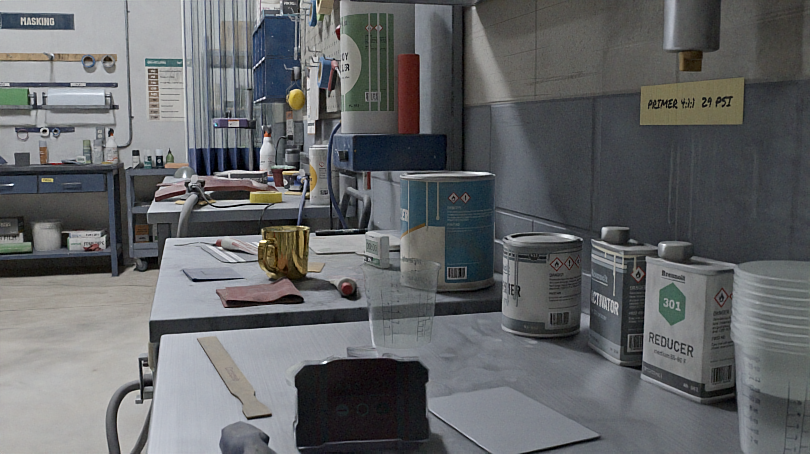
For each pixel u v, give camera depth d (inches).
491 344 38.46
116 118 262.23
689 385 30.25
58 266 262.90
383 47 66.20
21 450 110.92
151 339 43.63
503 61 57.03
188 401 30.38
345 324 42.52
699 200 35.51
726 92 33.26
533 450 25.39
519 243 39.44
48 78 254.89
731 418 28.30
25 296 215.72
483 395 30.72
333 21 116.96
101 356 158.25
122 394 89.85
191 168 174.32
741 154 32.62
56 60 254.33
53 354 159.46
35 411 126.67
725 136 33.57
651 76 38.83
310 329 41.46
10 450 110.86
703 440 26.31
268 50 153.11
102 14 256.98
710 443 26.05
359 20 66.22
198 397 30.85
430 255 50.88
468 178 50.16
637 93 40.13
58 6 253.00
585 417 28.59
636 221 40.70
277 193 113.42
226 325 44.67
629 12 40.51
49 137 257.20
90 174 239.28
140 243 251.25
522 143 54.34
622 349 34.73
